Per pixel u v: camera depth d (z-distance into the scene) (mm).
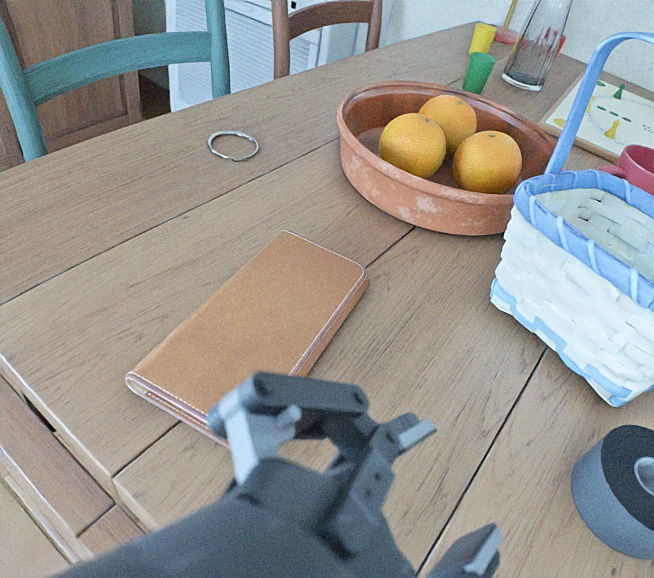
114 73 731
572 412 369
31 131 638
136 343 350
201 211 470
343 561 127
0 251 391
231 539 94
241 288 377
